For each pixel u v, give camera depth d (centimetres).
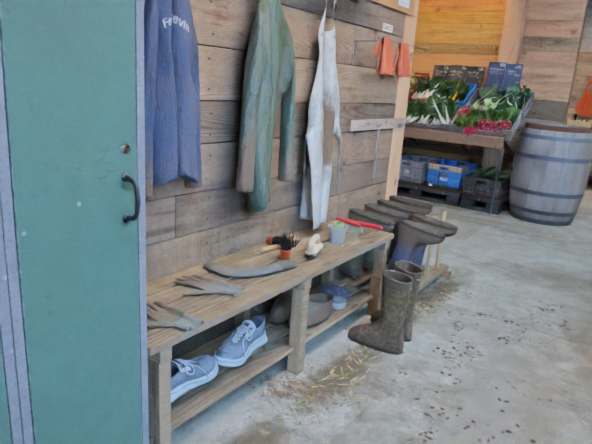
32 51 85.4
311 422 179.3
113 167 103.4
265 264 204.1
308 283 198.7
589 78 725.7
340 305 244.2
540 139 471.3
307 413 184.1
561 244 423.2
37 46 85.9
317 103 228.5
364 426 178.9
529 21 534.9
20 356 94.9
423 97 559.7
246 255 212.5
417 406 192.3
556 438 178.3
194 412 162.7
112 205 105.1
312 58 235.3
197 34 176.2
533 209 484.7
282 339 212.4
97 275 105.5
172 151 159.3
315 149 230.8
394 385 205.1
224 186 203.9
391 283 220.6
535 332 259.6
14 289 91.4
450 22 583.1
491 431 180.2
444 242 406.9
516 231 455.1
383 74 272.0
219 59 187.3
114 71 99.0
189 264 196.6
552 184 469.3
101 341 109.8
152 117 151.5
